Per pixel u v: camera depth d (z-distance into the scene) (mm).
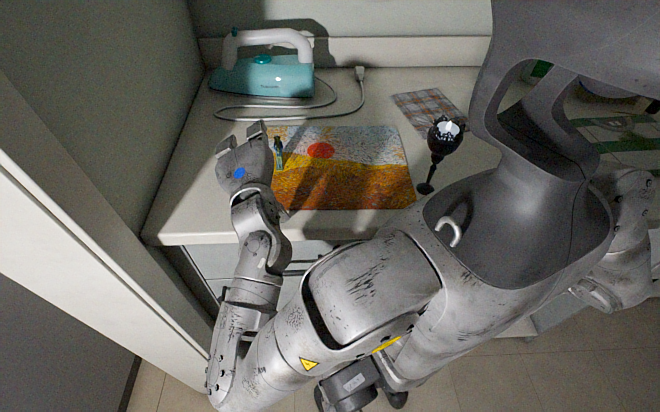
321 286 239
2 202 325
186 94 744
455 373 1213
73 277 452
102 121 441
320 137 685
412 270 227
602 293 404
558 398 1163
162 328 626
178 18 711
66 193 355
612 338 1305
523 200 215
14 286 721
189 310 688
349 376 553
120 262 450
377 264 231
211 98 785
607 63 128
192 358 798
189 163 631
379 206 561
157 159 595
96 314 557
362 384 546
